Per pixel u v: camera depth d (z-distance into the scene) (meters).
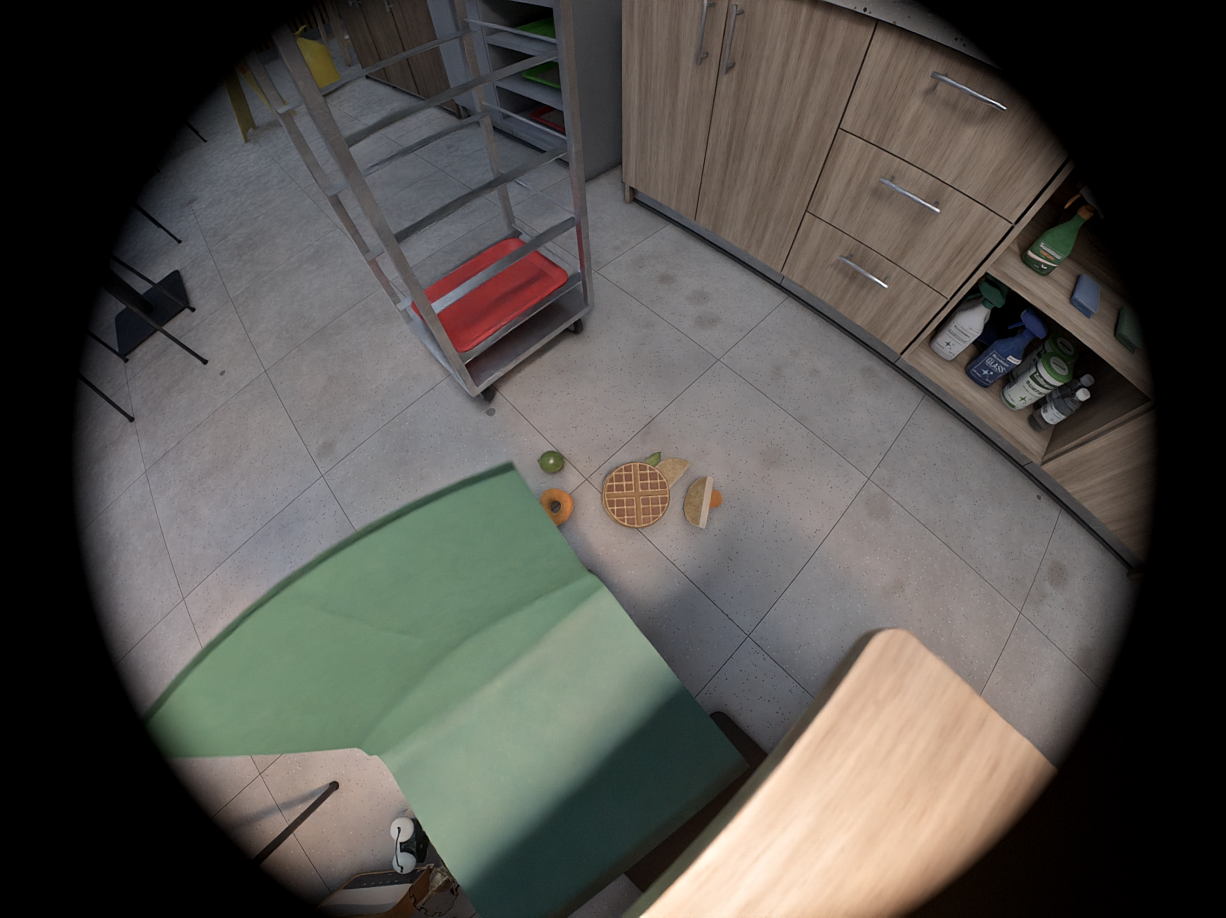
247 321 1.455
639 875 0.733
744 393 1.251
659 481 1.058
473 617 0.468
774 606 0.987
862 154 0.881
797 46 0.801
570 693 0.531
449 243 1.587
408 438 1.206
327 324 1.421
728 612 0.985
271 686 0.295
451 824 0.452
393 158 0.828
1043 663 0.881
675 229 1.590
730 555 1.045
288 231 1.704
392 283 1.498
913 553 1.029
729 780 0.484
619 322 1.378
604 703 0.523
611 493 1.051
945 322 1.157
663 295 1.430
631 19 1.026
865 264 1.081
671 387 1.264
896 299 1.077
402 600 0.355
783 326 1.365
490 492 0.302
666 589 1.013
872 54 0.707
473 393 1.103
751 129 1.045
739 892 0.221
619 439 1.191
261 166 2.042
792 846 0.233
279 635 0.275
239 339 1.414
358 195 0.557
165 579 1.015
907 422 1.201
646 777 0.483
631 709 0.518
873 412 1.218
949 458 1.146
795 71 0.848
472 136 1.990
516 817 0.462
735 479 1.133
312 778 0.816
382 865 0.741
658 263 1.502
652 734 0.503
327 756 0.840
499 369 1.126
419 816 0.453
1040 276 0.805
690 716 0.508
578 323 1.287
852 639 0.945
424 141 0.855
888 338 1.181
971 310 1.010
